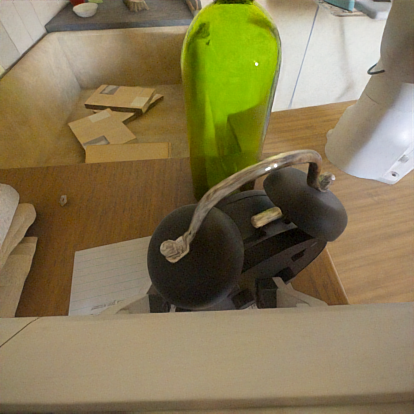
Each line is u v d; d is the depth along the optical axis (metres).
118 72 0.891
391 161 0.430
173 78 0.923
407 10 0.066
